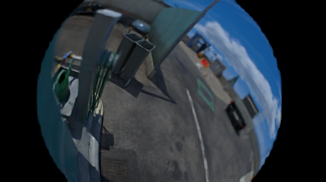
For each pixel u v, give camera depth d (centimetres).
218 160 235.6
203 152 220.2
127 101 183.3
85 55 48.9
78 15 263.5
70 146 41.8
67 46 148.8
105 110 145.1
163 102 246.7
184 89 370.3
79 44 180.3
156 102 231.2
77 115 97.7
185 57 817.8
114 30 349.0
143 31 274.9
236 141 440.4
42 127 8.4
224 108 635.1
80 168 63.3
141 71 271.4
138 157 131.0
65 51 139.6
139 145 144.8
